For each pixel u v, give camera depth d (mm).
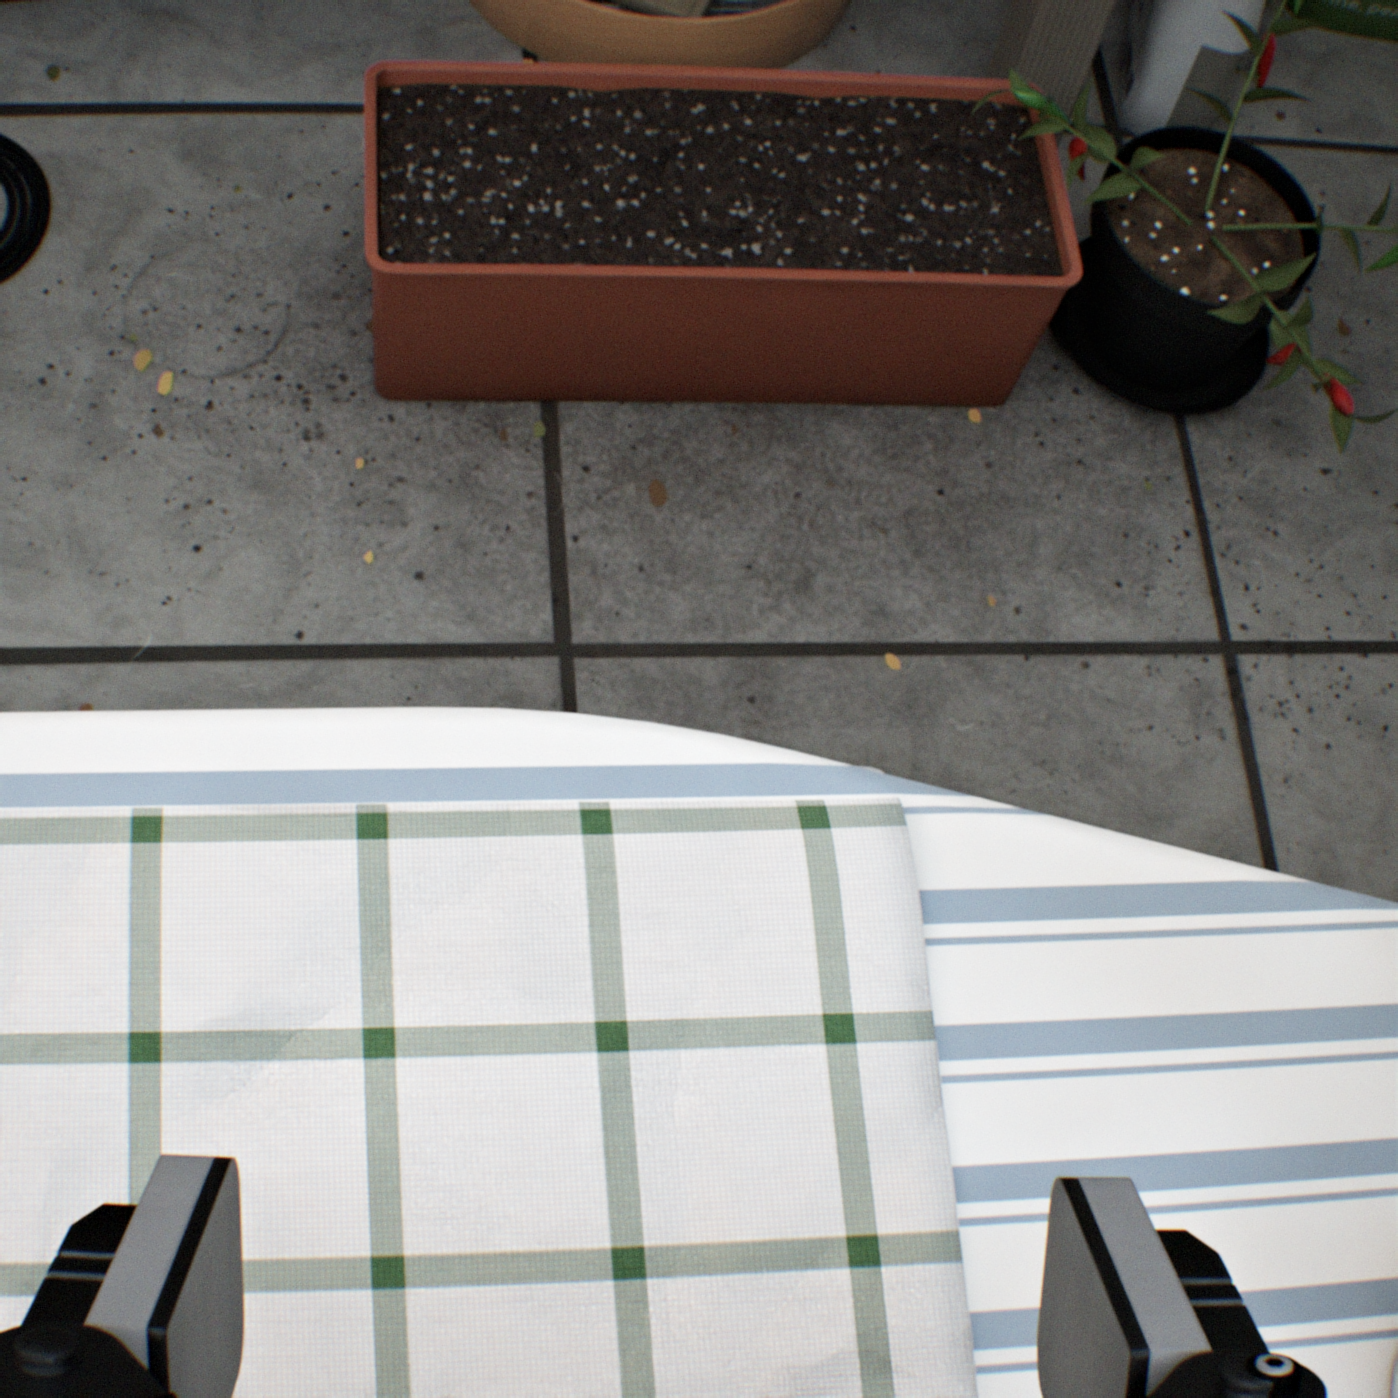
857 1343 491
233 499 1579
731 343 1591
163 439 1592
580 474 1624
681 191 1557
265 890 518
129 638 1523
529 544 1593
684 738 552
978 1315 499
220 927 513
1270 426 1723
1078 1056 528
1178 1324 187
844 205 1569
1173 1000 538
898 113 1612
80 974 505
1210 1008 538
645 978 522
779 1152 508
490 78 1572
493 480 1612
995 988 533
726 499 1631
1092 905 546
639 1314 489
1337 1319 508
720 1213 500
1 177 1664
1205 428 1714
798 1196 504
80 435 1585
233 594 1547
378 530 1583
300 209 1694
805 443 1660
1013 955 537
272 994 509
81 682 1504
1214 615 1643
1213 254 1621
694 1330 488
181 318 1638
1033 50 1673
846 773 554
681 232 1540
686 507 1623
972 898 542
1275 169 1652
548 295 1524
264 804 530
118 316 1632
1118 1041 531
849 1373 488
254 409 1612
